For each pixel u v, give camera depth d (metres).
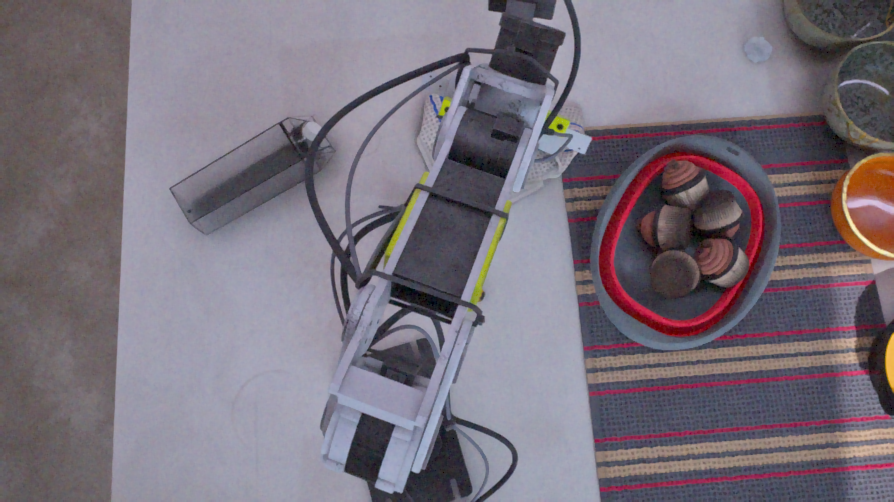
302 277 0.875
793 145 0.924
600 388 0.843
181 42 0.954
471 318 0.865
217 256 0.881
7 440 1.585
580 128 0.902
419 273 0.439
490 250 0.456
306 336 0.857
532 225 0.896
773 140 0.926
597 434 0.830
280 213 0.896
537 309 0.869
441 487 0.806
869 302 0.873
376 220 0.542
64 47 1.831
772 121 0.932
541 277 0.879
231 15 0.965
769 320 0.866
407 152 0.919
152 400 0.836
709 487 0.817
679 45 0.962
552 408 0.840
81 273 1.682
